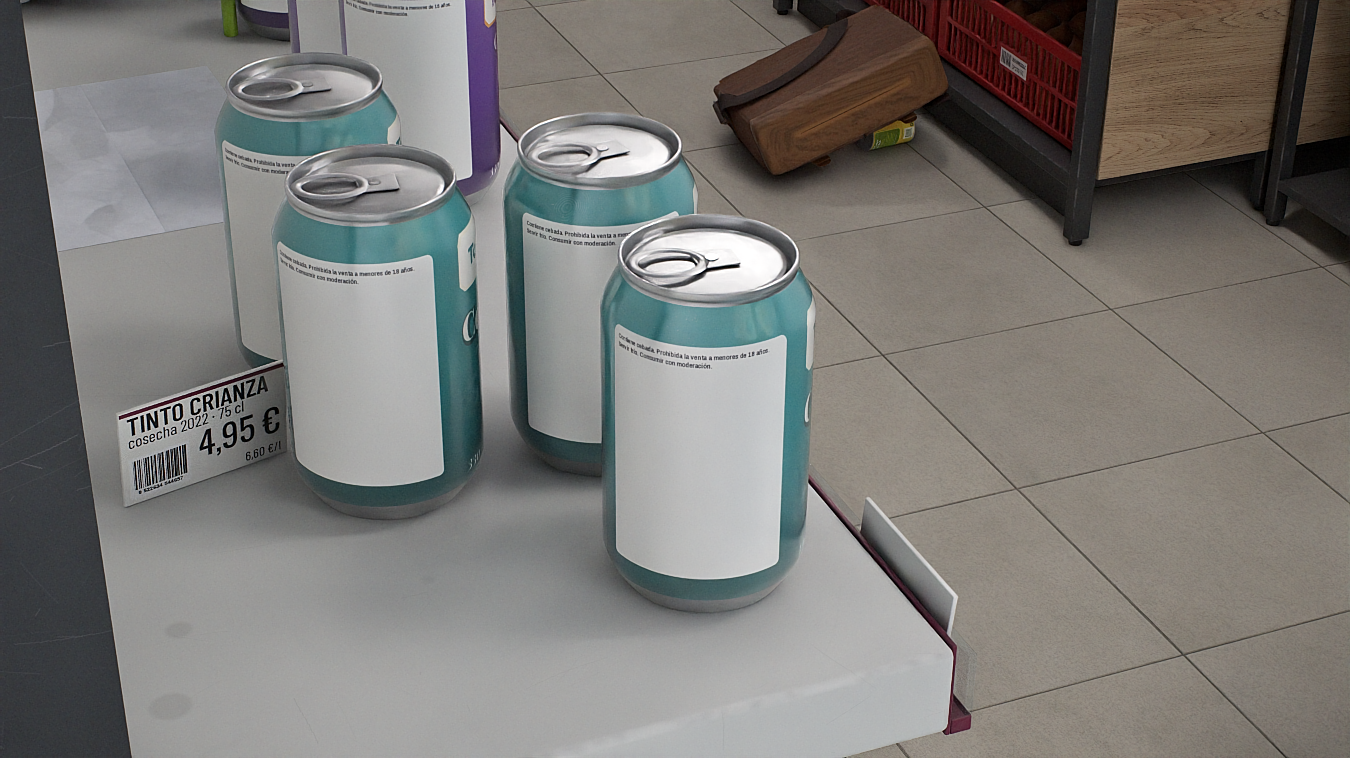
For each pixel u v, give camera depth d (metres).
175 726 0.646
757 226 0.681
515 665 0.673
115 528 0.736
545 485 0.761
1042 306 3.875
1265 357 3.721
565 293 0.724
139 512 0.744
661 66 4.841
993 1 4.295
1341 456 3.446
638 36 4.998
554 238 0.716
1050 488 3.358
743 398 0.651
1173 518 3.289
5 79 0.481
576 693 0.661
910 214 4.196
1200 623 3.059
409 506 0.734
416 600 0.702
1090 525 3.271
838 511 0.750
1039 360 3.705
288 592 0.705
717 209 4.208
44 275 0.506
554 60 4.866
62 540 0.540
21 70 0.482
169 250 0.916
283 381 0.761
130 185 0.971
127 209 0.950
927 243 4.088
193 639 0.683
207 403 0.745
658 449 0.662
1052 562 3.186
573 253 0.716
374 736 0.643
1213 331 3.800
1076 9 4.481
